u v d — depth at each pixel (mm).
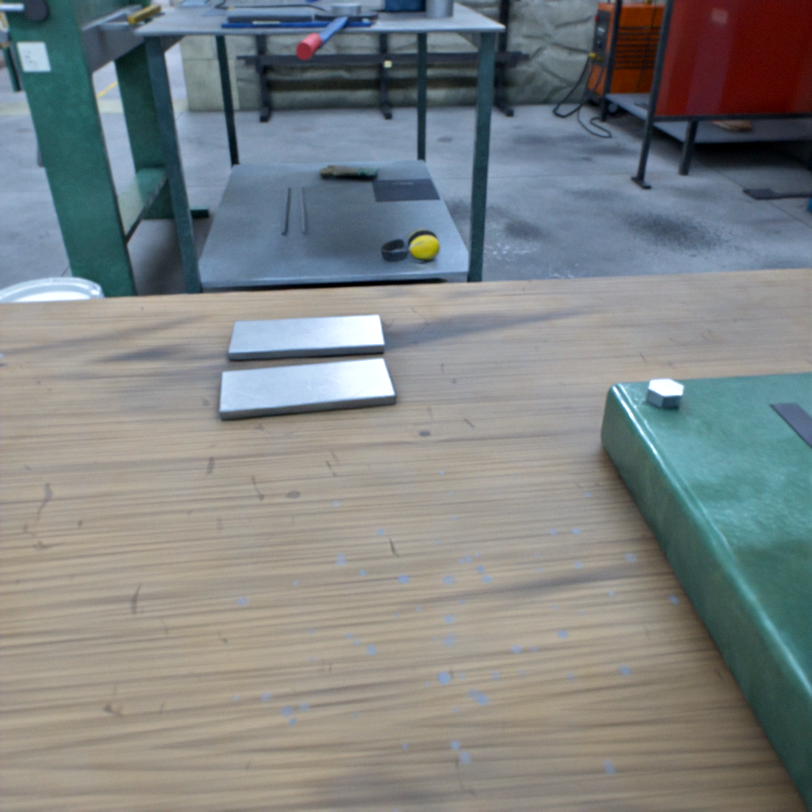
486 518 316
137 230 3228
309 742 228
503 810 211
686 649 258
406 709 238
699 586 263
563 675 249
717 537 255
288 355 434
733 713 237
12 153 4354
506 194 3667
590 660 254
